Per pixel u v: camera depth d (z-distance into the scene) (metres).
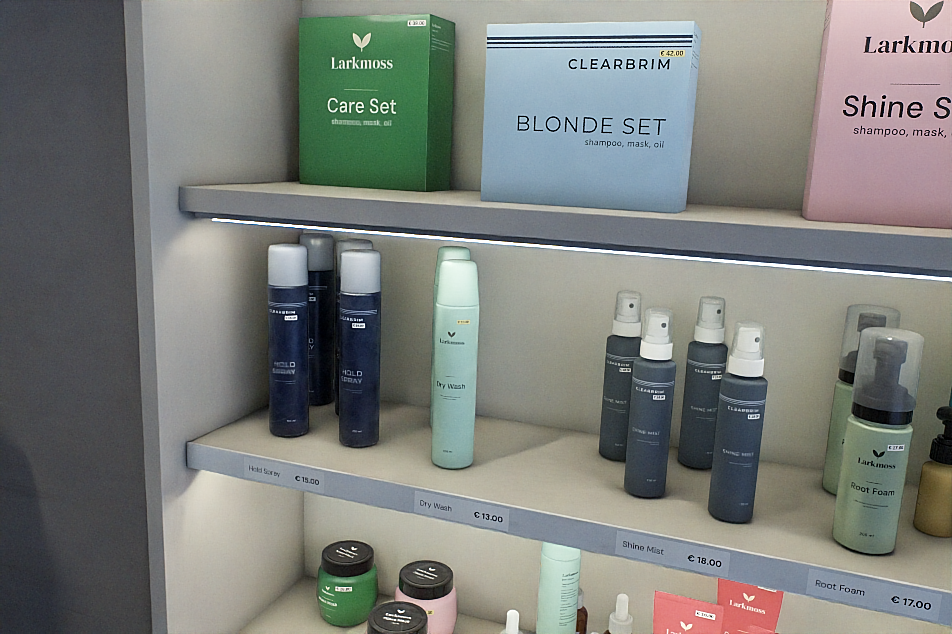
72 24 1.181
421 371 1.046
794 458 0.900
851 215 0.698
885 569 0.679
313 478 0.841
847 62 0.678
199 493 0.928
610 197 0.751
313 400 1.033
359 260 0.857
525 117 0.767
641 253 0.705
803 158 0.844
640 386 0.780
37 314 1.306
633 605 0.999
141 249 0.820
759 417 0.732
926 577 0.668
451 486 0.810
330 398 1.045
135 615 1.347
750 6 0.837
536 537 0.762
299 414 0.923
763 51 0.840
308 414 0.939
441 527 1.077
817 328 0.868
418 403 1.056
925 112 0.667
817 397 0.881
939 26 0.653
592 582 1.013
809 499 0.813
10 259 1.306
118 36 1.156
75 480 1.342
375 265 0.867
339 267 0.961
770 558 0.688
